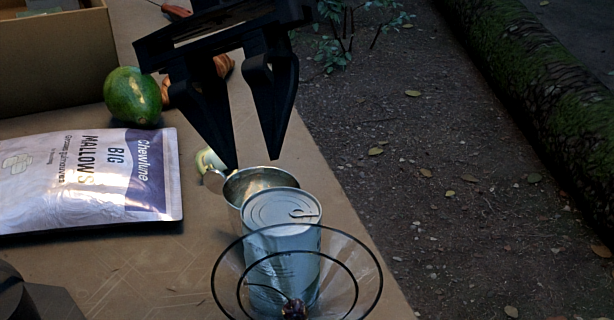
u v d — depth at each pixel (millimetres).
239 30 508
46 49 920
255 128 961
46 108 973
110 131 872
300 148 930
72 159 807
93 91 983
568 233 2334
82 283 742
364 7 3269
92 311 714
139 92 895
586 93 2427
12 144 853
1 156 827
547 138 2498
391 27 3383
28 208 768
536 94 2578
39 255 771
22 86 940
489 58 2899
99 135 862
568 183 2434
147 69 554
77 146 832
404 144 2678
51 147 831
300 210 663
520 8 2952
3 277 627
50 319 692
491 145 2689
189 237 799
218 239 798
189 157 909
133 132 882
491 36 2918
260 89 515
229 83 1045
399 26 3395
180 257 775
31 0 1041
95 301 724
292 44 3223
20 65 921
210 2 518
